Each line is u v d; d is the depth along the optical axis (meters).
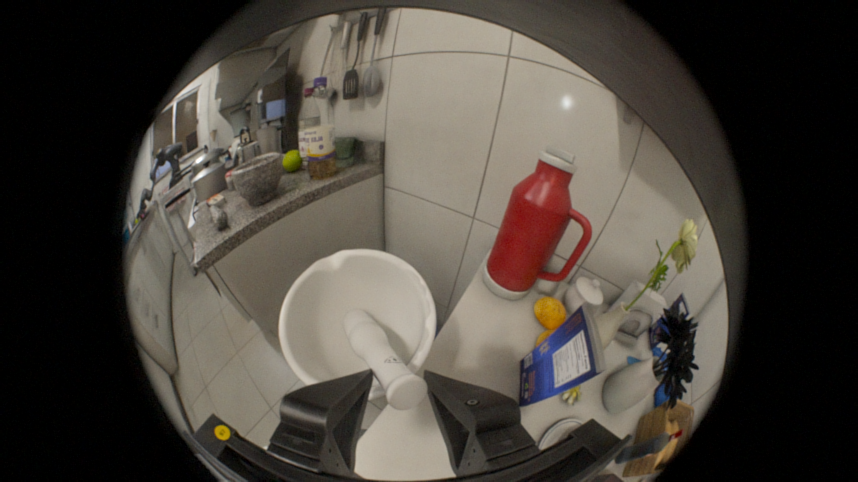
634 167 0.225
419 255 0.674
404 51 0.311
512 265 0.328
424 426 0.190
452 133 0.400
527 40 0.193
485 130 0.362
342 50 0.353
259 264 0.305
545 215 0.255
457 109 0.361
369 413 0.682
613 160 0.249
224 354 0.600
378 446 0.158
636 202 0.254
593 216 0.332
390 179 0.562
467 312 0.345
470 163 0.422
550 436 0.162
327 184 0.401
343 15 0.246
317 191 0.384
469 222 0.509
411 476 0.129
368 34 0.296
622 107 0.176
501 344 0.300
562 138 0.290
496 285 0.372
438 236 0.587
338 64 0.393
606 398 0.188
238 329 0.773
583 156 0.285
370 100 0.438
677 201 0.176
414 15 0.228
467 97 0.335
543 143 0.317
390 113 0.438
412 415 0.201
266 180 0.283
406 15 0.231
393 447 0.161
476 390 0.075
